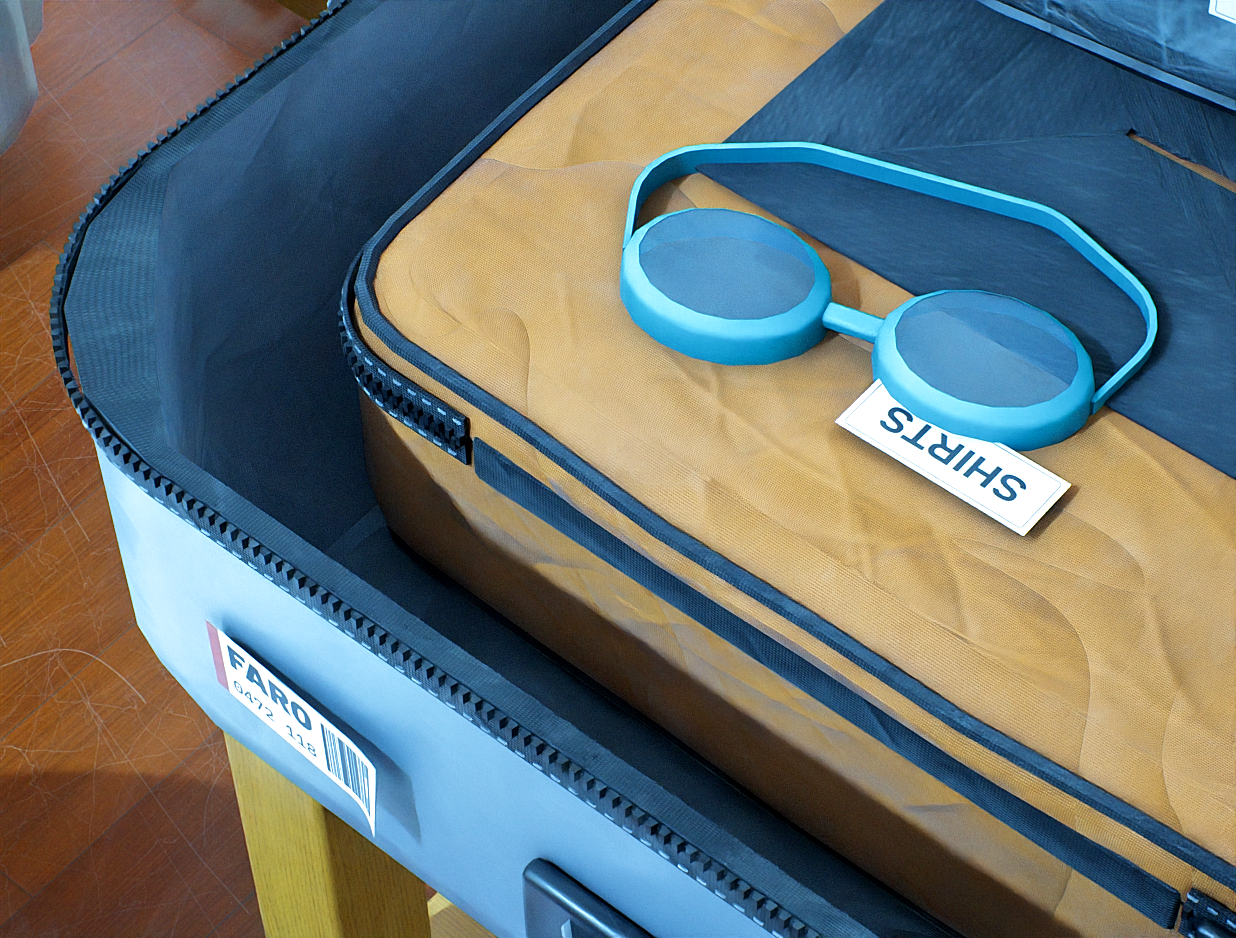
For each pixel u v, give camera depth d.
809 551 0.618
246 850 1.237
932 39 0.712
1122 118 0.694
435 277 0.669
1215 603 0.605
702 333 0.644
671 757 0.709
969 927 0.641
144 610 0.675
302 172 0.708
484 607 0.715
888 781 0.627
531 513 0.661
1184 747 0.585
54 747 1.271
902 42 0.711
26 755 1.269
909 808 0.628
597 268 0.669
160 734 1.275
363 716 0.616
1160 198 0.677
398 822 0.640
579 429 0.641
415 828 0.636
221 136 0.674
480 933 1.062
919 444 0.629
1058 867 0.604
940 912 0.645
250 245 0.706
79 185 1.488
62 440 1.381
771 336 0.643
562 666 0.705
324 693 0.623
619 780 0.558
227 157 0.680
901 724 0.608
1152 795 0.580
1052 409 0.626
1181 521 0.618
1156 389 0.640
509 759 0.580
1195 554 0.613
